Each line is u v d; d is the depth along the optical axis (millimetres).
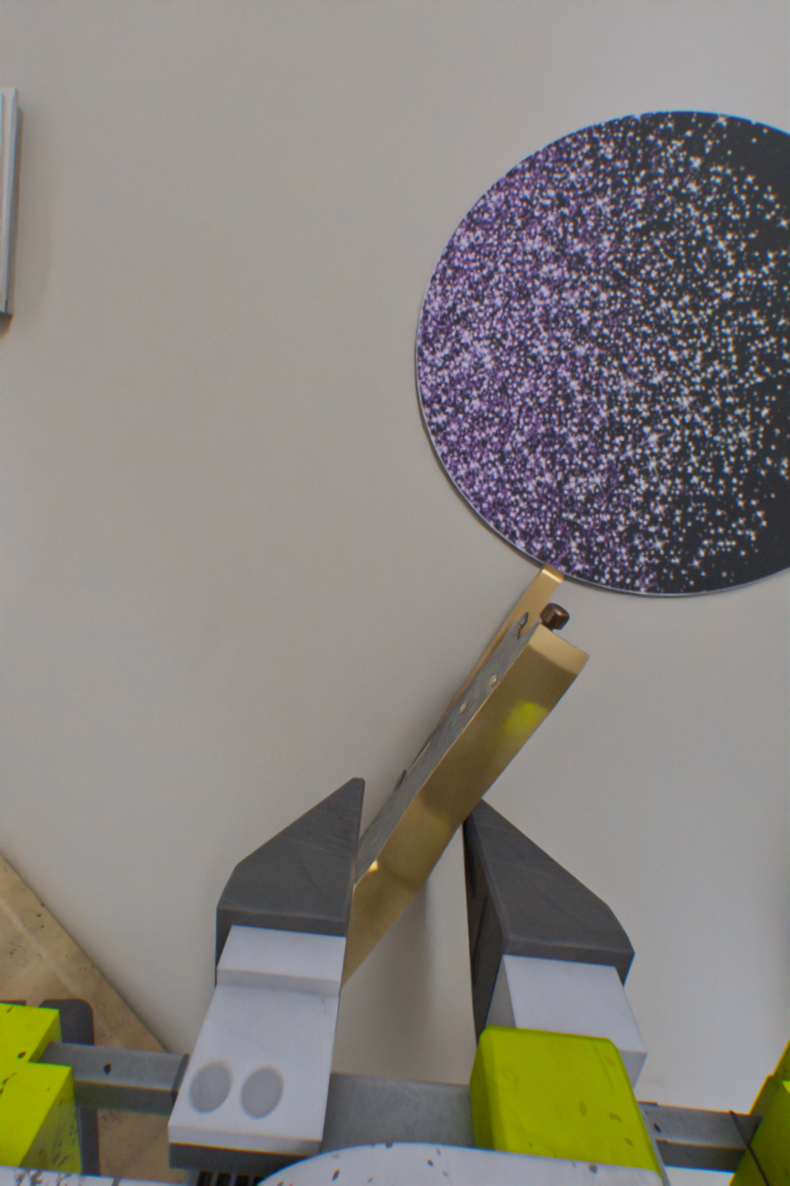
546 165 205
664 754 192
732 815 189
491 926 106
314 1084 77
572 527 196
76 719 213
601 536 195
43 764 214
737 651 192
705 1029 185
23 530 220
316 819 129
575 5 211
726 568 190
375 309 211
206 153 222
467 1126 78
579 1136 68
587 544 195
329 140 217
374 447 208
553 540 197
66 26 232
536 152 206
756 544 190
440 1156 64
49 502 220
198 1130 71
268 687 207
